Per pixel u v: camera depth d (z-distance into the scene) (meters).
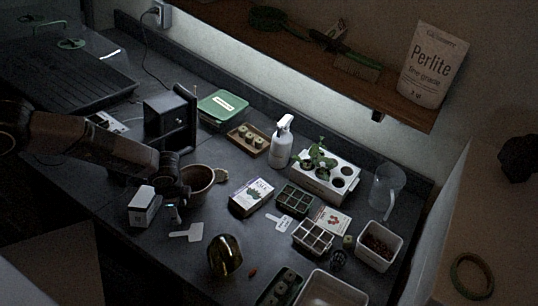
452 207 0.787
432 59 0.966
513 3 0.971
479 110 1.110
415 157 1.247
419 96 1.001
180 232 0.854
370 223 1.025
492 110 1.096
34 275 0.751
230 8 1.134
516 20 0.984
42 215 1.075
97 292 0.772
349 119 1.283
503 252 0.705
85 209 0.817
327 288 0.863
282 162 1.155
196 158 1.077
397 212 1.180
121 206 0.854
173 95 1.017
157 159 0.641
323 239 0.990
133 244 0.789
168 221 0.868
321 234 0.971
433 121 0.955
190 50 1.428
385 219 1.092
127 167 0.588
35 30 1.000
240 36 1.011
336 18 1.161
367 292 0.894
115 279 1.218
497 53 1.032
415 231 1.370
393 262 1.001
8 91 1.015
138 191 0.825
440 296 0.573
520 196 0.891
